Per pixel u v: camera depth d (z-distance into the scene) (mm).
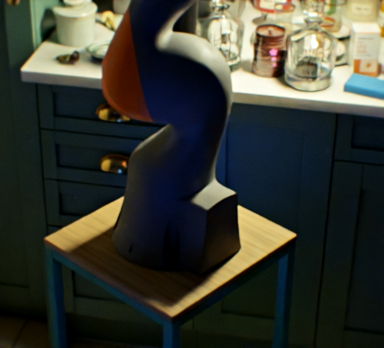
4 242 2783
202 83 1771
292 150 2364
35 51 2453
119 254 1974
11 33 2432
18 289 2852
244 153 2393
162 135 1902
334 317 2582
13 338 2883
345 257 2480
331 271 2510
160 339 2823
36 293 2846
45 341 2874
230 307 2642
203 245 1884
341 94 2252
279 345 2180
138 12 1776
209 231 1881
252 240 2023
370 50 2288
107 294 2702
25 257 2796
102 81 1827
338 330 2602
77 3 2424
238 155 2400
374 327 2584
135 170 1901
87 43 2467
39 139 2478
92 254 1972
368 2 2610
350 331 2596
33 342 2869
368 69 2314
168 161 1857
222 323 2665
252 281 2584
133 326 2818
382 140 2304
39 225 2718
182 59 1765
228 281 1910
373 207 2400
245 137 2371
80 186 2527
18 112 2545
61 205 2579
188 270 1922
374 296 2534
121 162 2446
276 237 2033
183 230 1902
